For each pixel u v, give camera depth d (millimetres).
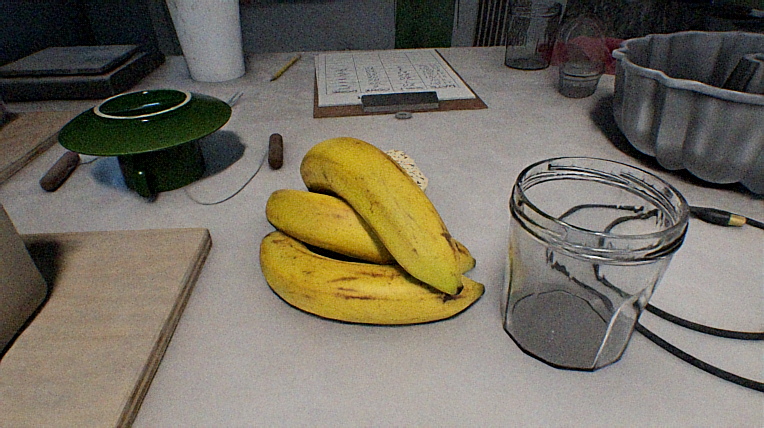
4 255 249
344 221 282
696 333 273
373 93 643
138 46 744
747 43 513
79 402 223
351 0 1717
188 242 333
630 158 469
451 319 286
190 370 257
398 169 263
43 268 311
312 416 232
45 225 385
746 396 237
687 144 395
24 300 262
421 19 1707
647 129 429
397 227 246
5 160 467
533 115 576
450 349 266
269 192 425
